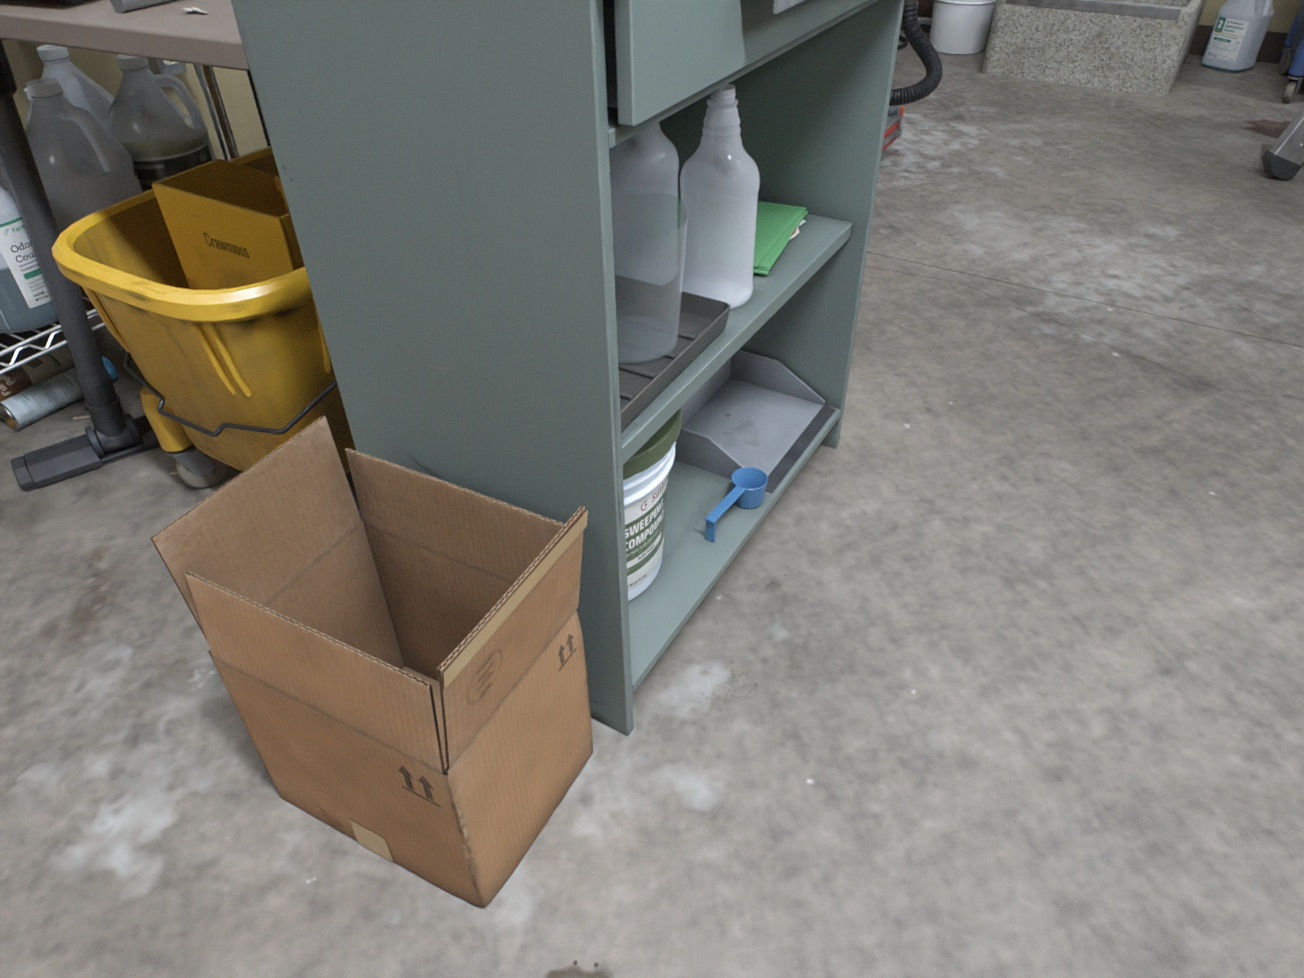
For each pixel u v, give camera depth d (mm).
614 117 645
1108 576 1240
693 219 983
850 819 963
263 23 715
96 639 1177
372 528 974
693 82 663
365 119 715
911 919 880
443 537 918
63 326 1343
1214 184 2338
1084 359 1680
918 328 1778
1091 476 1410
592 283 687
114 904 903
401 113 692
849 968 845
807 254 1162
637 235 1044
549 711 884
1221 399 1571
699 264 1010
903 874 915
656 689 1101
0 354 1306
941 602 1206
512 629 736
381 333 861
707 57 669
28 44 1637
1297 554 1268
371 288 831
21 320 1333
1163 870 915
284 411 1147
